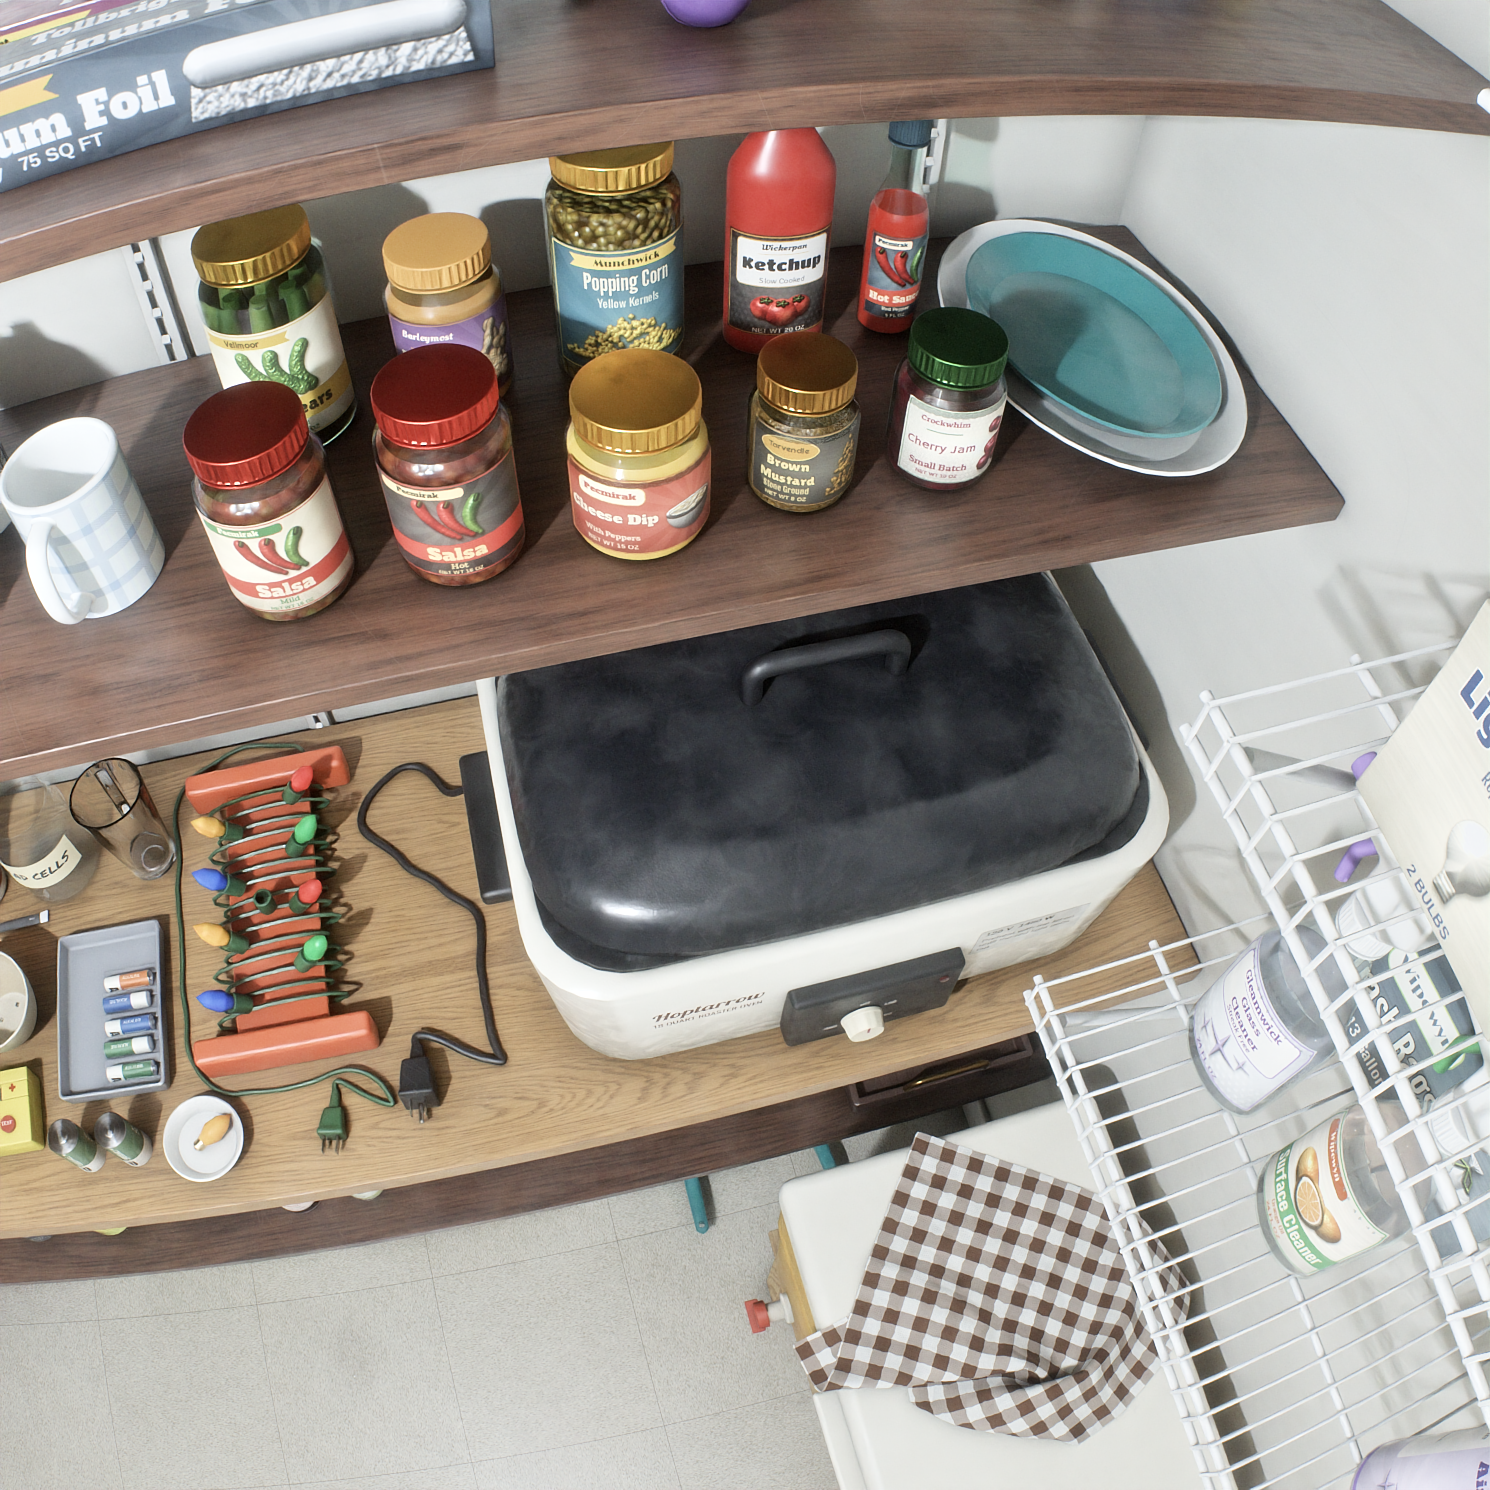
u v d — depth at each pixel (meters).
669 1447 1.555
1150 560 1.036
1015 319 0.825
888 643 0.887
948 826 0.858
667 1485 1.520
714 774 0.867
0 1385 1.492
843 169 0.851
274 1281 1.666
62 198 0.384
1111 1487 0.953
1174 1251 1.204
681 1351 1.643
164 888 1.082
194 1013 1.010
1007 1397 0.985
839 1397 1.029
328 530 0.627
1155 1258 1.093
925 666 0.929
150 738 0.622
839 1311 1.064
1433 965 0.584
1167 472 0.717
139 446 0.750
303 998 0.985
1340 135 0.654
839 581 0.688
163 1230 1.319
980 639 0.948
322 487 0.608
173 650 0.648
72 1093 0.949
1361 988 0.397
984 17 0.478
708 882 0.830
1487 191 0.547
